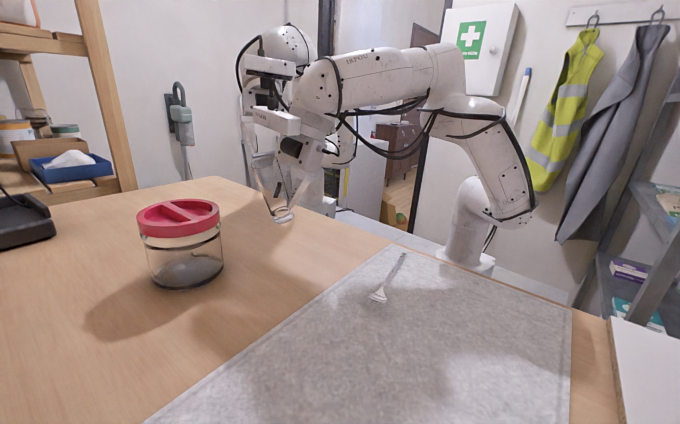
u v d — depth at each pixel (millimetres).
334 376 314
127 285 436
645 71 1168
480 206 587
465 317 411
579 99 1297
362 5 2469
